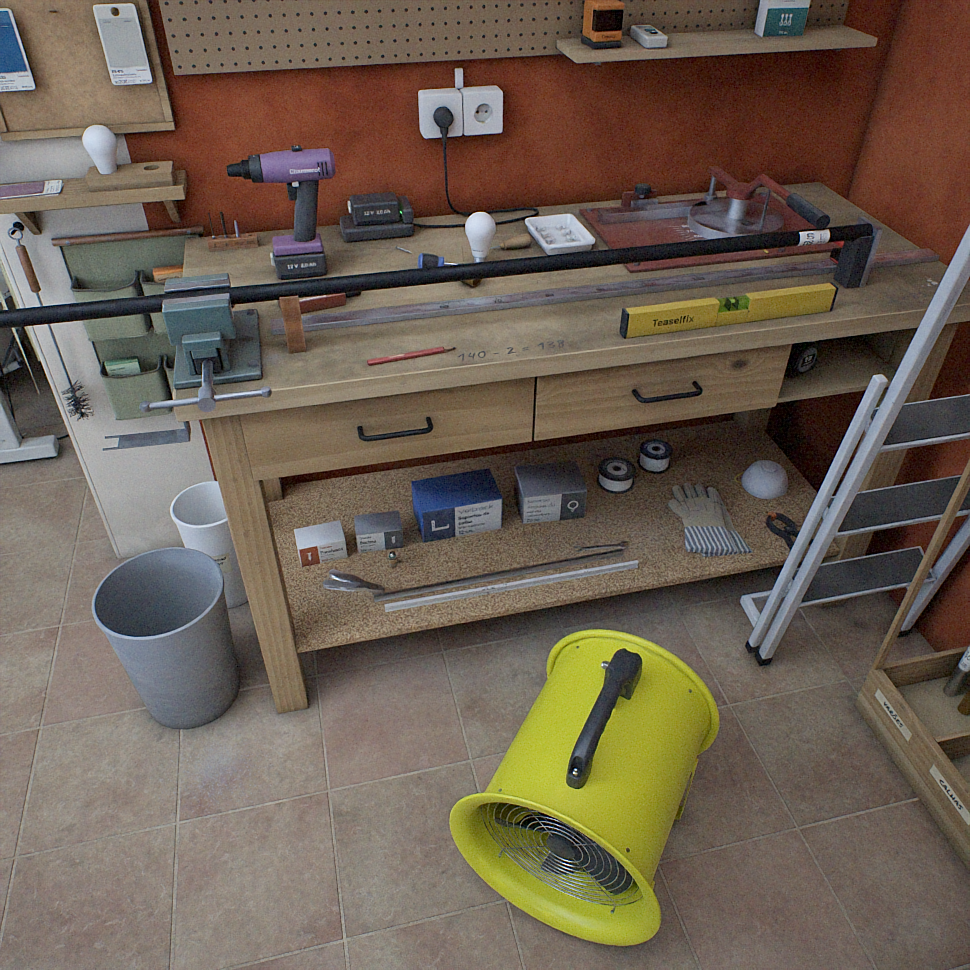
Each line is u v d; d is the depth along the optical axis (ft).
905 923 5.106
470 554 6.602
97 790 5.755
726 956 4.956
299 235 5.244
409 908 5.159
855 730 6.155
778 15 5.581
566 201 6.382
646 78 5.946
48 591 7.176
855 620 6.972
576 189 6.341
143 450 6.859
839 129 6.548
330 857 5.403
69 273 5.814
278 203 5.880
